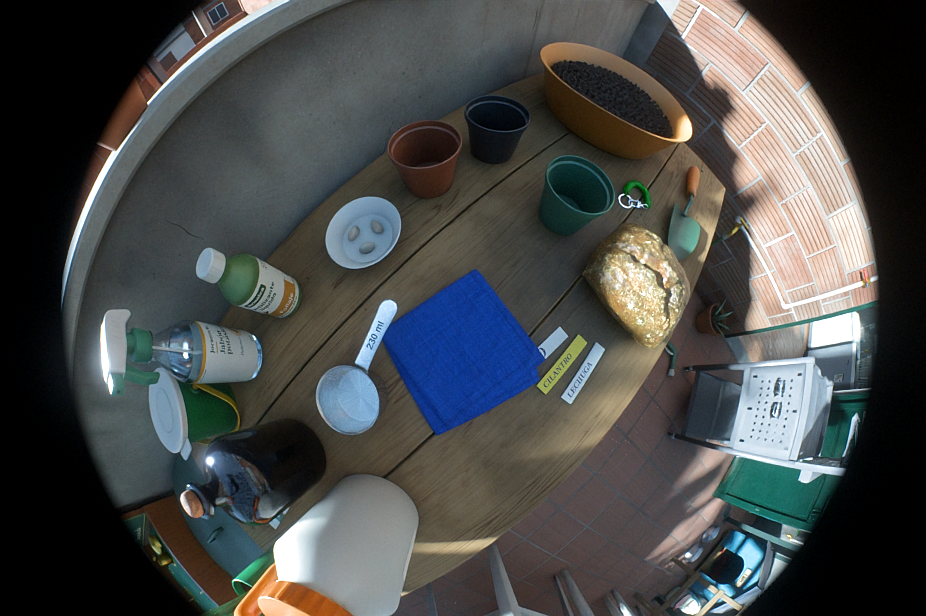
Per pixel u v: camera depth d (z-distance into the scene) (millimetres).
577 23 354
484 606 886
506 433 310
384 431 303
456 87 383
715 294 1172
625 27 434
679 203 397
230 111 142
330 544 132
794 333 1340
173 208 153
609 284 296
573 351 330
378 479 276
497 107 333
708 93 476
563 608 670
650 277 265
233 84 119
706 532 953
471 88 410
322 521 160
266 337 316
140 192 96
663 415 1165
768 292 785
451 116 403
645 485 1081
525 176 380
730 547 735
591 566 962
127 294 128
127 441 146
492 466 300
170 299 211
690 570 714
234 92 128
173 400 167
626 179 395
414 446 301
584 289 350
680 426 1153
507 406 316
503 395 316
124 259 108
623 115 352
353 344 322
